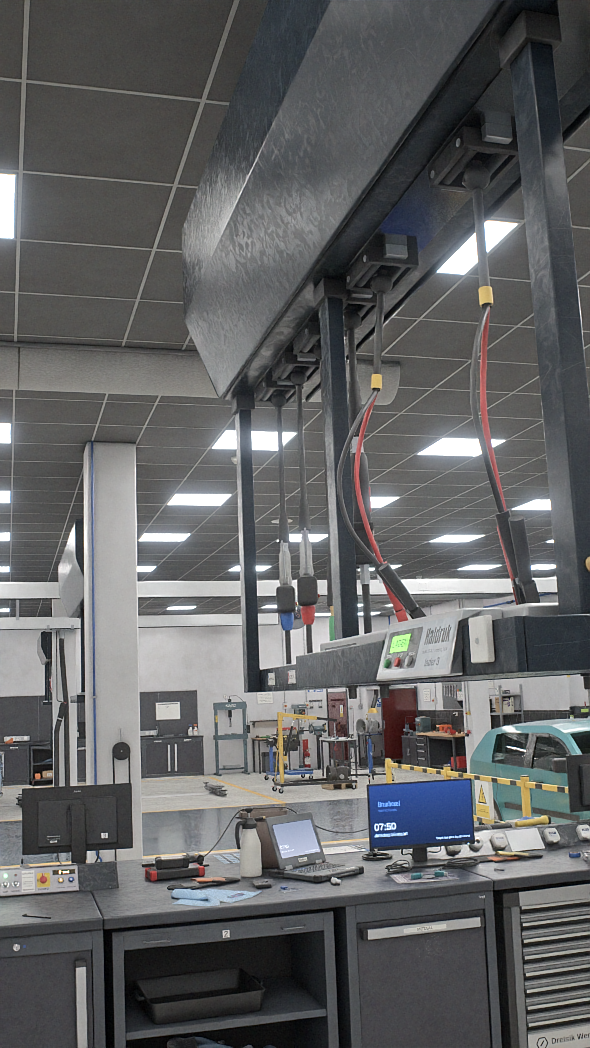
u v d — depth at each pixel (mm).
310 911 4310
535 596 1594
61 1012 3932
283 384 3015
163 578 16823
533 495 10844
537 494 10797
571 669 1233
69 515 10909
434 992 4353
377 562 2059
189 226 3136
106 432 7633
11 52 3114
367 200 1965
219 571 16199
